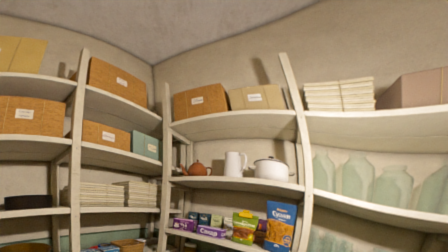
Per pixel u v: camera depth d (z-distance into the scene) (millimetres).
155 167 996
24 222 879
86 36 571
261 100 355
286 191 467
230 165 714
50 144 579
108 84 596
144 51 777
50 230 986
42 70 593
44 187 892
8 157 668
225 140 809
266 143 590
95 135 694
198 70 700
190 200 1125
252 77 421
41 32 397
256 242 748
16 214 559
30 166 808
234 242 705
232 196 882
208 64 605
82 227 1111
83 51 427
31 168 815
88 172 1026
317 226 444
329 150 249
